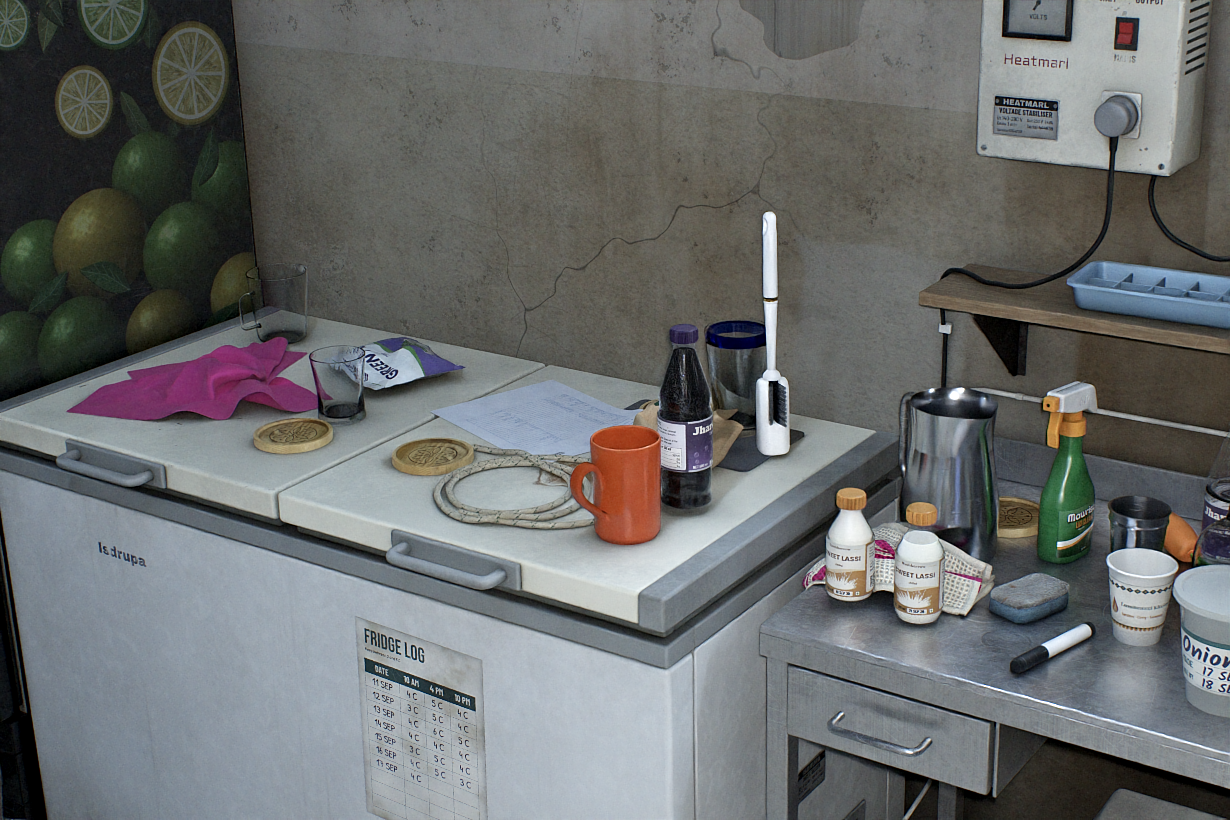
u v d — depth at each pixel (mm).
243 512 2477
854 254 2591
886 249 2560
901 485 2570
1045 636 2105
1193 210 2297
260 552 2466
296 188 3180
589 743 2221
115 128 2866
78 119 2804
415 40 2930
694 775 2219
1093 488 2286
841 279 2616
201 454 2535
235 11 3137
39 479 2701
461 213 2984
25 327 2790
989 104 2286
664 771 2165
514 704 2275
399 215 3062
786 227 2642
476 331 3042
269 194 3223
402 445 2514
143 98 2901
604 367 2910
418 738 2395
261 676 2545
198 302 3075
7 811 3168
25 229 2758
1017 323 2468
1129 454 2444
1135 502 2227
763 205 2653
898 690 2066
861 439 2527
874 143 2522
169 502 2544
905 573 2112
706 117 2663
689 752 2192
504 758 2315
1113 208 2355
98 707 2793
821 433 2551
